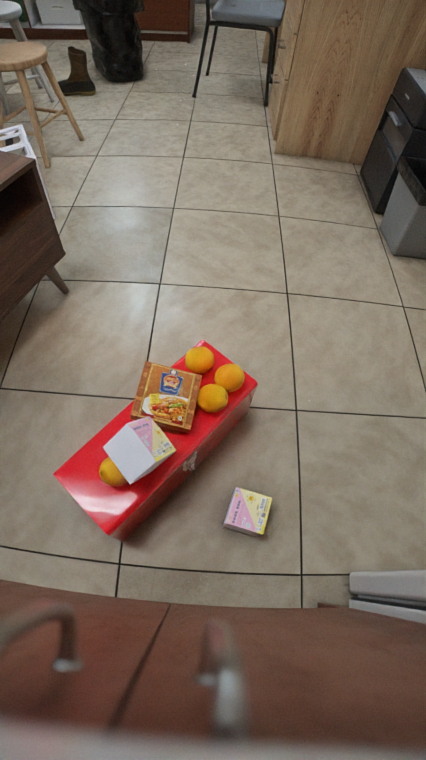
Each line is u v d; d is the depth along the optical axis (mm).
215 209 1475
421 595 515
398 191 1269
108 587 810
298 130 1613
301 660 260
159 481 757
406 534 881
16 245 892
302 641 337
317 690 190
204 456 948
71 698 156
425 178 1264
